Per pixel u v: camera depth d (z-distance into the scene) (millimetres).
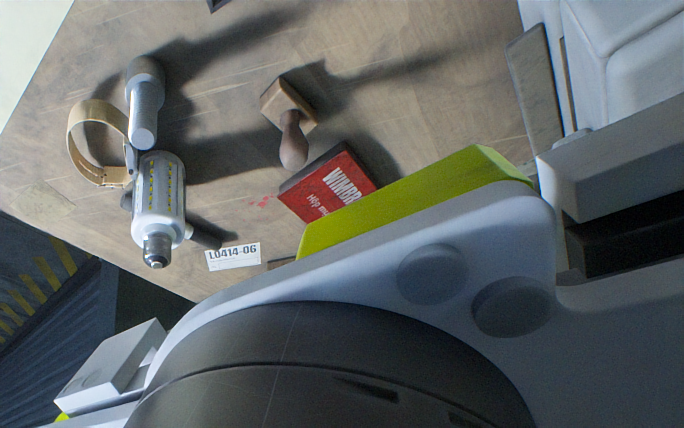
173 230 327
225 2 226
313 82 282
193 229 423
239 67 273
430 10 240
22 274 1958
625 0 130
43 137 329
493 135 319
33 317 2384
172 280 538
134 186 350
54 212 414
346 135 322
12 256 1814
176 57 268
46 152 343
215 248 444
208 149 337
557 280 51
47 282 2026
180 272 519
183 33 254
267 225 428
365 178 347
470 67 270
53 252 1779
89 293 1808
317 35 254
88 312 1778
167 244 321
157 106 268
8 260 1845
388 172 357
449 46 258
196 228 426
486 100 292
